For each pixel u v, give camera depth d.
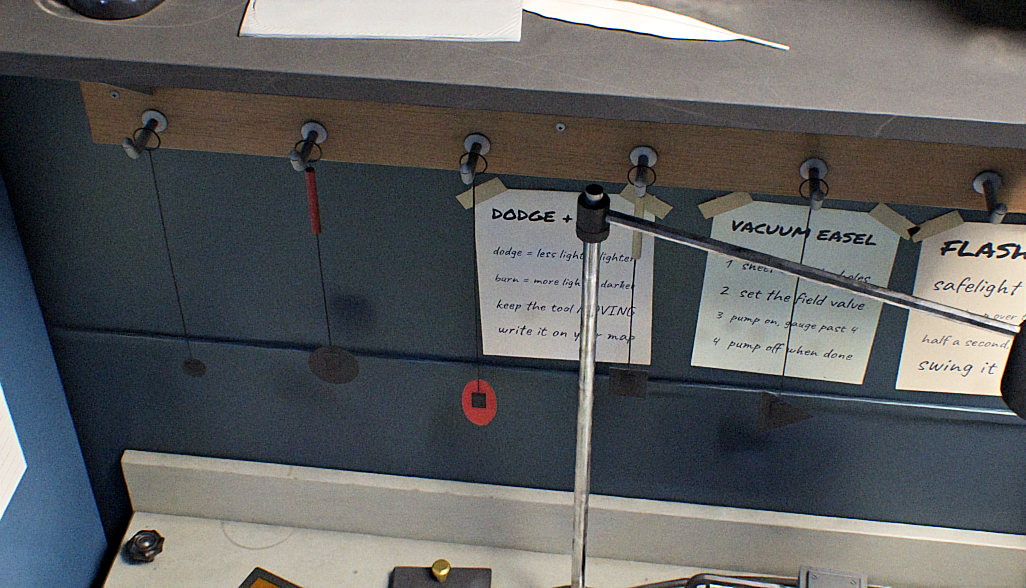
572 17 0.973
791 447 1.435
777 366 1.366
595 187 1.121
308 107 1.220
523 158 1.227
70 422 1.516
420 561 1.548
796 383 1.379
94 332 1.443
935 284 1.281
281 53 0.945
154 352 1.459
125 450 1.557
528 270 1.328
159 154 1.295
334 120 1.225
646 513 1.495
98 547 1.623
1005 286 1.272
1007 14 0.981
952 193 1.196
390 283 1.360
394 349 1.415
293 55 0.943
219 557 1.552
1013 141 0.897
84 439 1.559
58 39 0.958
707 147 1.196
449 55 0.943
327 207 1.311
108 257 1.383
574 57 0.942
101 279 1.403
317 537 1.572
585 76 0.925
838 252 1.271
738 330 1.343
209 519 1.590
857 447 1.423
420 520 1.547
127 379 1.490
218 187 1.311
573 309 1.352
